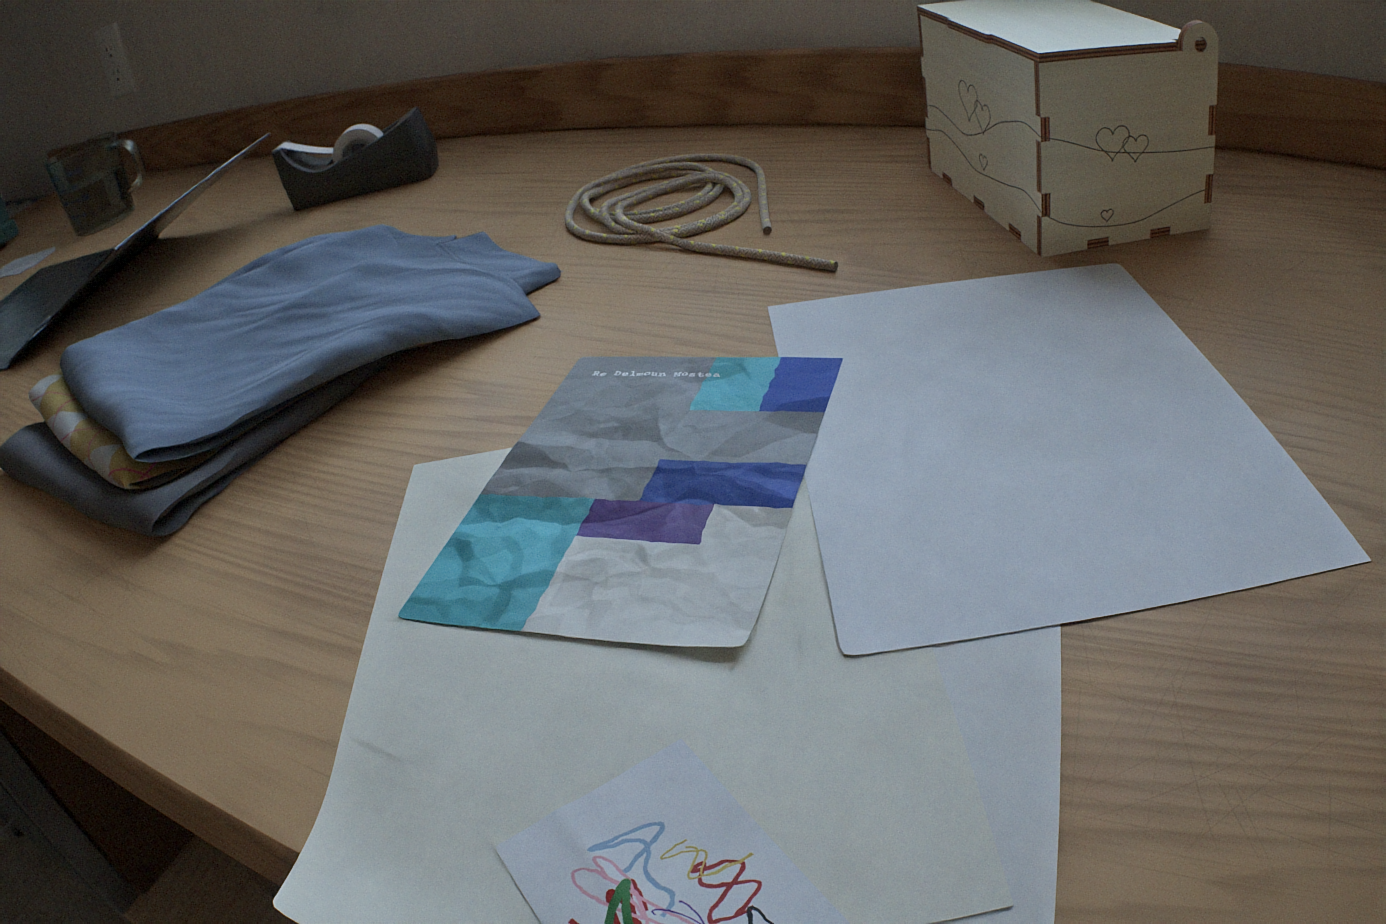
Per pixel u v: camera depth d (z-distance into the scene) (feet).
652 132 2.993
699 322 1.853
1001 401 1.483
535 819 0.989
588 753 1.053
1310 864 0.778
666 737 1.055
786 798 0.965
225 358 1.924
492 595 1.294
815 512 1.327
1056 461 1.340
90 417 1.811
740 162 2.577
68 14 4.036
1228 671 0.990
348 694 1.184
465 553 1.379
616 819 0.974
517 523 1.417
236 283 2.214
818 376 1.619
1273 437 1.303
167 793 1.103
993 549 1.211
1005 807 0.911
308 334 1.915
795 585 1.223
